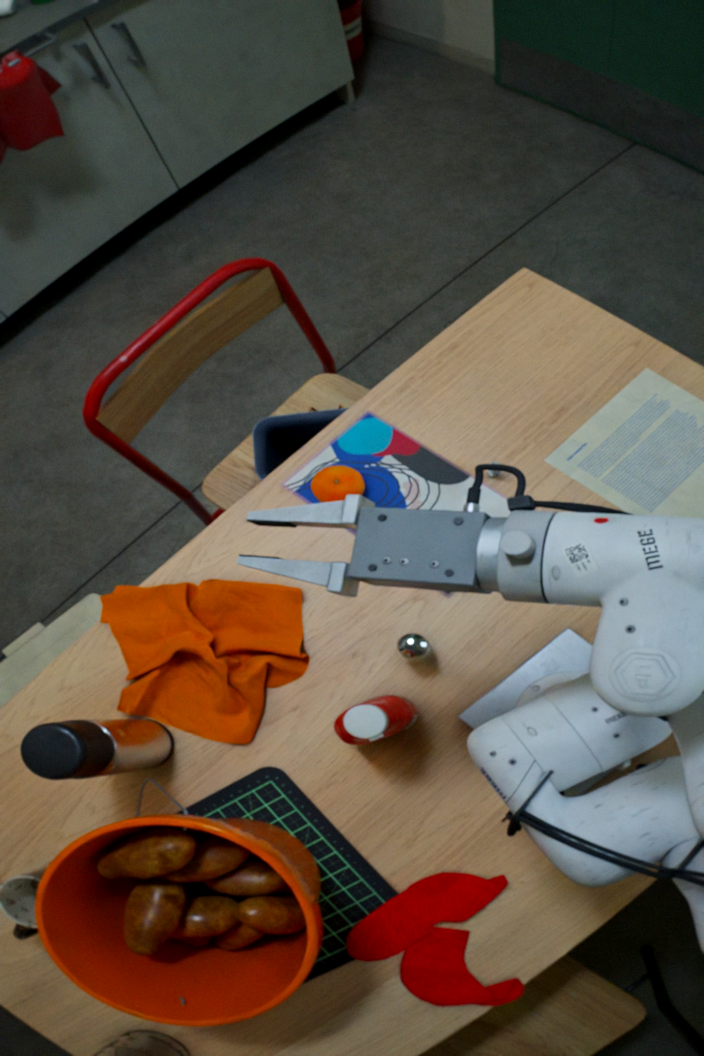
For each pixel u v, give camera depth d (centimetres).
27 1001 97.8
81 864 81.0
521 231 204.8
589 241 202.2
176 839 80.3
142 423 125.3
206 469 195.6
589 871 66.5
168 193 203.1
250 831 86.2
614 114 202.2
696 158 199.1
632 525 54.6
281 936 94.7
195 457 196.7
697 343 191.9
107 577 191.1
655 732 70.7
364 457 113.8
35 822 105.0
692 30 151.1
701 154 196.2
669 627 51.9
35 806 105.6
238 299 120.3
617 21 163.3
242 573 111.4
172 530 192.5
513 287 118.7
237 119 195.7
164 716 107.2
